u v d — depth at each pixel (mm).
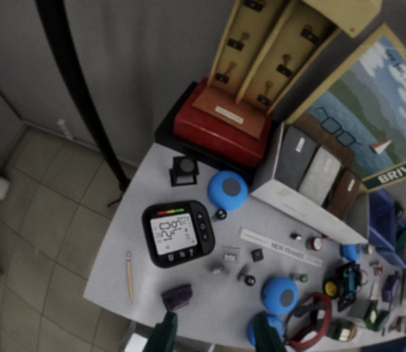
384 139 216
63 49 124
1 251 758
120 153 1052
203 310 327
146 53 353
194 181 376
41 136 1015
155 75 430
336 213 373
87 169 1092
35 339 707
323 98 224
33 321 744
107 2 183
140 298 303
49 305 825
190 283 333
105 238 308
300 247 416
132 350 265
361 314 375
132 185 342
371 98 169
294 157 329
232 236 375
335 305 415
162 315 306
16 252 812
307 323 379
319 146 328
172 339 139
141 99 547
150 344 108
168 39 304
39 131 1014
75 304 891
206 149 357
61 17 77
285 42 182
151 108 583
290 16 135
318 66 256
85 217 1030
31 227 891
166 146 373
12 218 842
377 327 421
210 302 334
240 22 175
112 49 341
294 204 326
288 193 298
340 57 208
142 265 317
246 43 210
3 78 386
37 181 960
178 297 304
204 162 386
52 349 738
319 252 431
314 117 270
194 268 341
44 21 65
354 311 407
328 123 265
